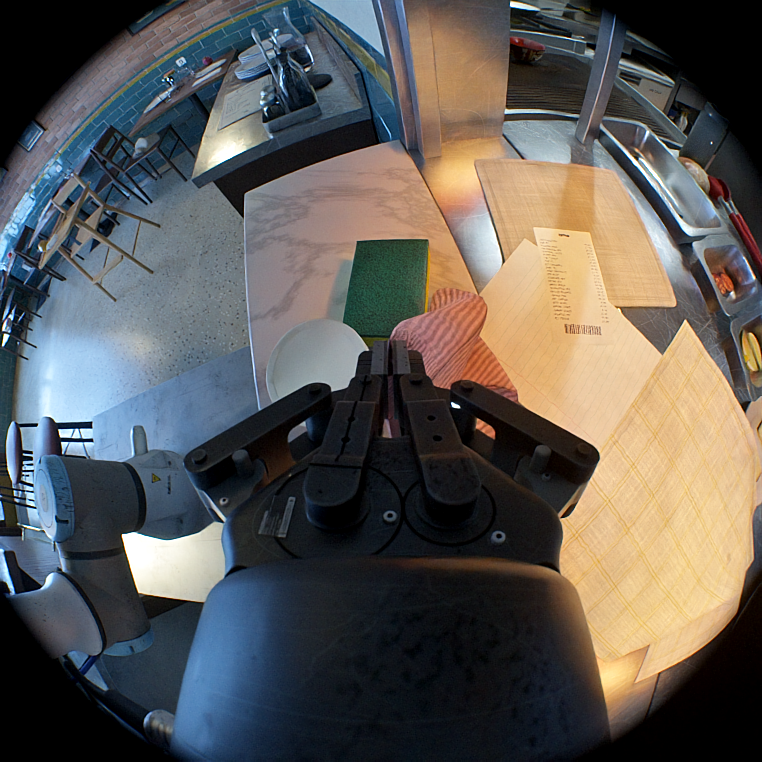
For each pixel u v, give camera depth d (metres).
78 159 1.448
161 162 2.095
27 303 2.439
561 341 0.268
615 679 0.163
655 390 0.238
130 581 0.210
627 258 0.269
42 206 1.564
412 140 0.338
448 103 0.283
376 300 0.274
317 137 0.541
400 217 0.328
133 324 1.654
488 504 0.069
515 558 0.055
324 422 0.115
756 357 0.216
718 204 0.296
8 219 1.281
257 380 0.312
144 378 1.532
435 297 0.284
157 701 0.414
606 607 0.199
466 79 0.246
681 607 0.163
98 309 1.808
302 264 0.334
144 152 1.532
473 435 0.118
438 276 0.304
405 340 0.155
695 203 0.273
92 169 1.667
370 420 0.090
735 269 0.242
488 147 0.336
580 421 0.250
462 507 0.061
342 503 0.062
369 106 0.502
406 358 0.137
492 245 0.302
